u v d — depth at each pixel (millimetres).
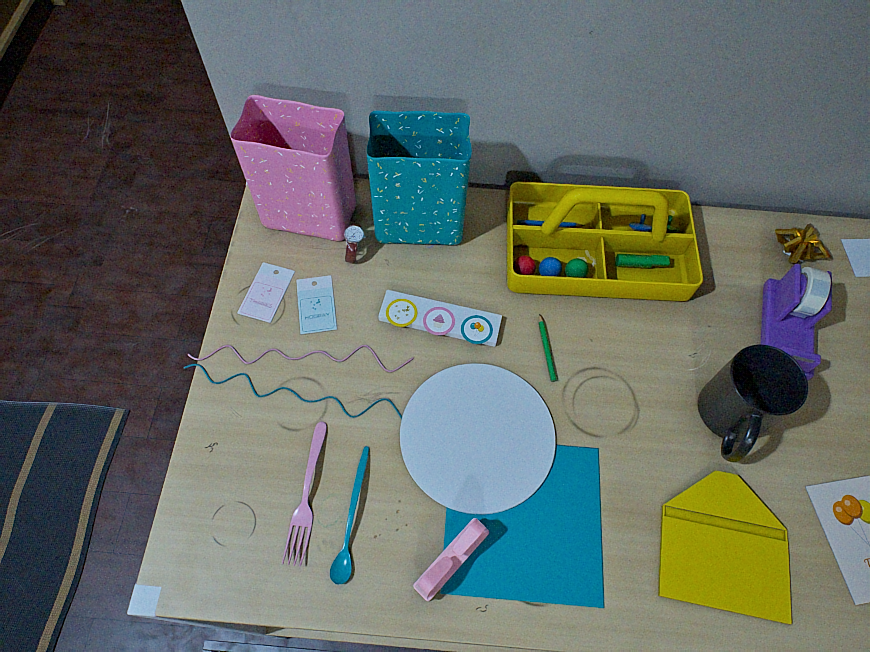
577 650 649
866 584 685
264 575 673
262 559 681
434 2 685
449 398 764
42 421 1497
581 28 698
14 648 1282
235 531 693
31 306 1641
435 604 665
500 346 803
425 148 804
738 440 747
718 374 728
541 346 804
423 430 745
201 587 666
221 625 870
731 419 712
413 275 847
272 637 1261
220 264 1714
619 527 706
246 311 814
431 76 772
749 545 697
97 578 1352
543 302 834
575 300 836
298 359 787
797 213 912
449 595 669
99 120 1934
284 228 862
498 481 720
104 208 1787
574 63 739
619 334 815
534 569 683
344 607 661
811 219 907
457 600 667
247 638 1308
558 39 713
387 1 688
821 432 763
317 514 703
